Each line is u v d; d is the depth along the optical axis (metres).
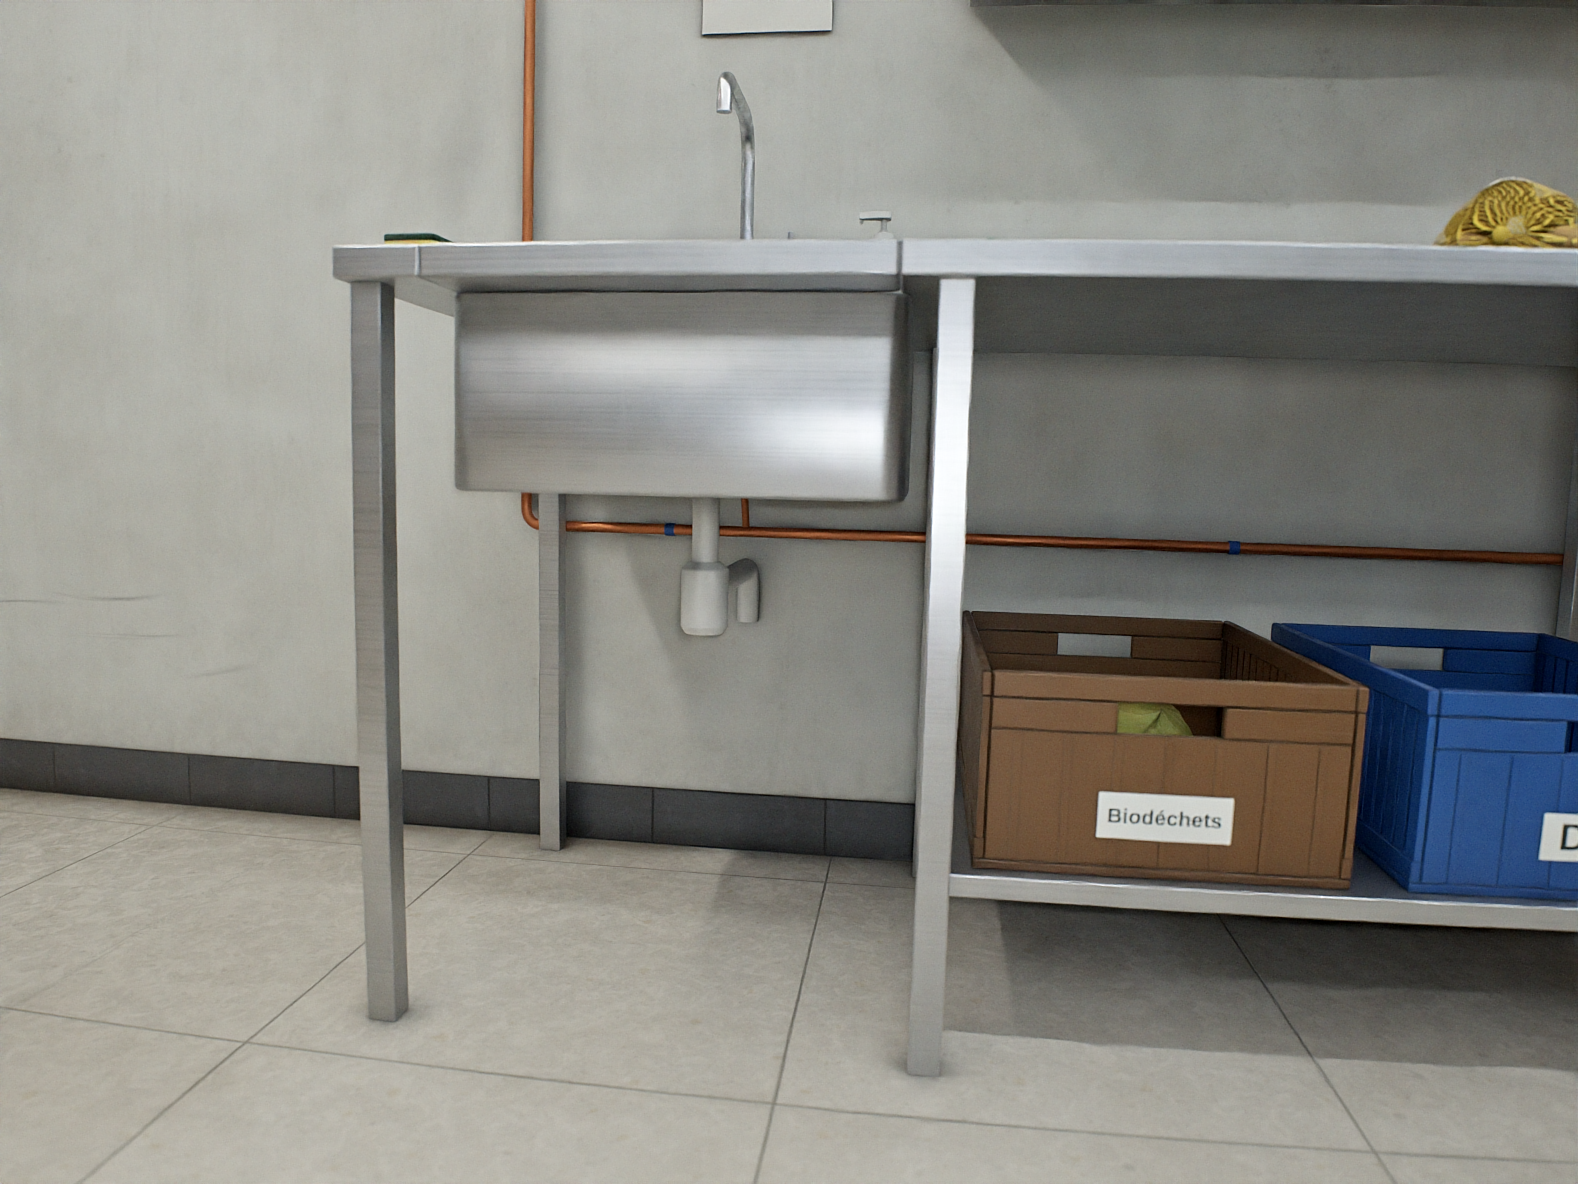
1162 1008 1.268
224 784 1.903
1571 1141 0.993
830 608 1.726
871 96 1.631
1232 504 1.625
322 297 1.784
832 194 1.655
